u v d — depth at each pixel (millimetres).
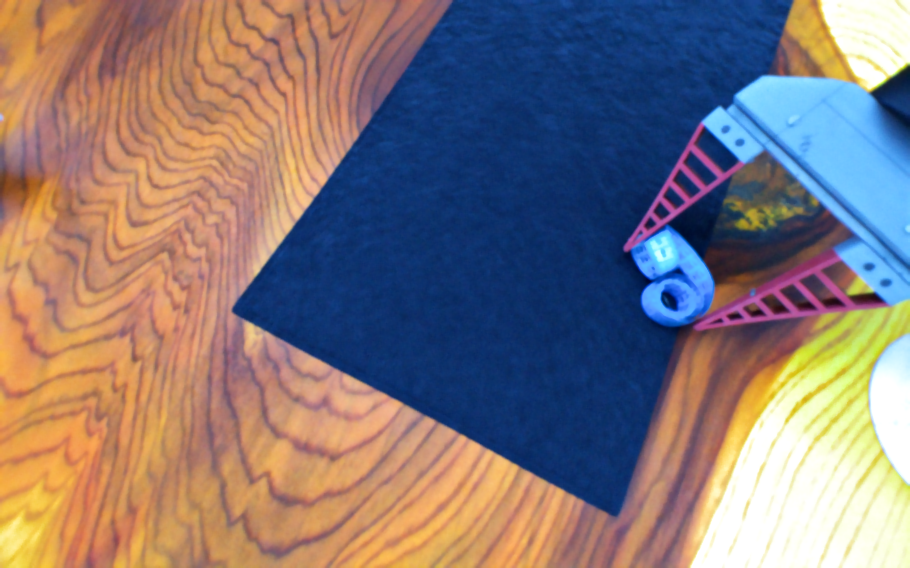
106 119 356
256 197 332
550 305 300
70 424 279
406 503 264
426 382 283
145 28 388
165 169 341
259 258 316
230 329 299
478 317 297
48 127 354
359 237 317
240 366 291
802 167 220
